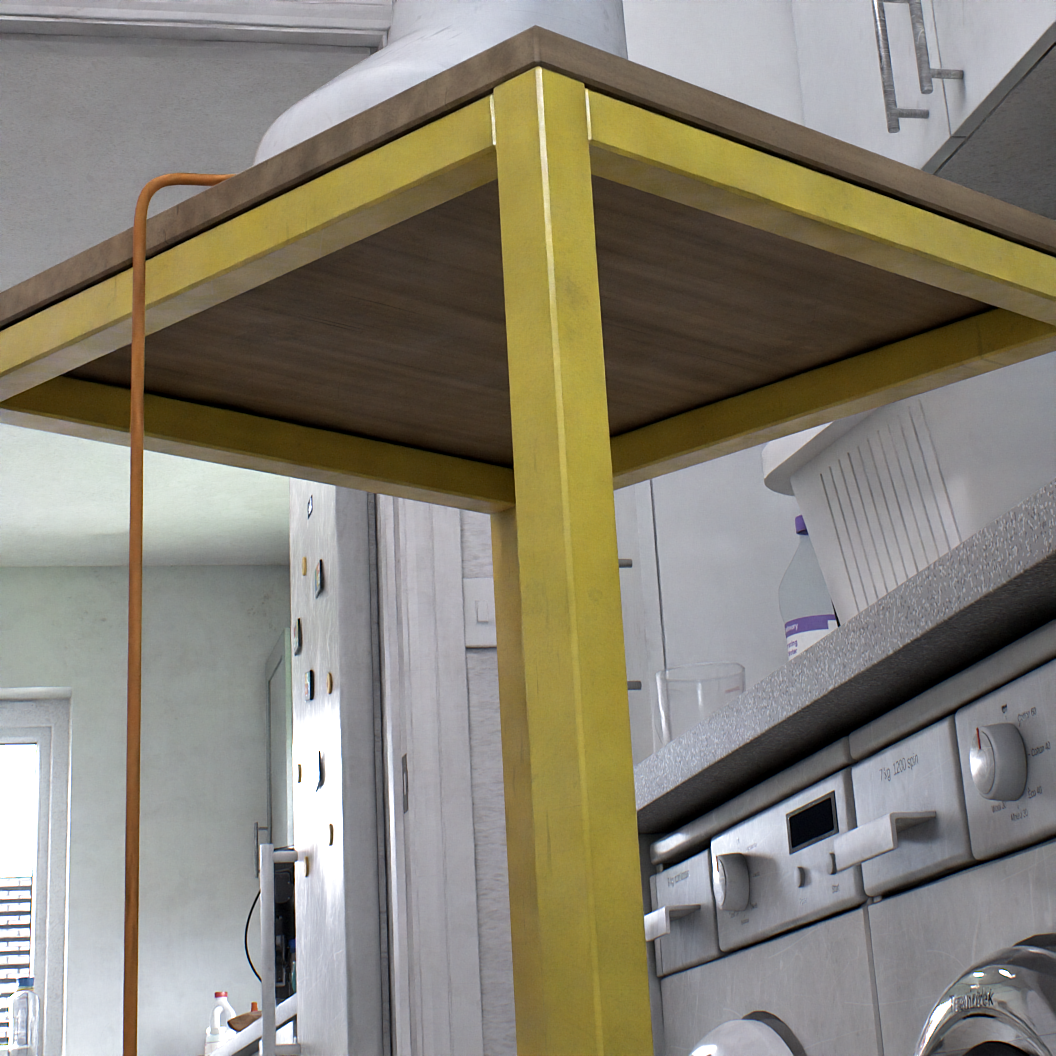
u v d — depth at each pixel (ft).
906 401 5.885
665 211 3.210
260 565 26.244
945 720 5.387
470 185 2.886
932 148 7.813
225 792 25.172
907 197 3.221
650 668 8.127
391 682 9.744
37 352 3.376
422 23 3.607
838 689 5.662
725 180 2.948
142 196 3.096
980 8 7.467
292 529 13.927
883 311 3.640
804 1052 6.339
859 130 8.490
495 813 9.492
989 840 5.123
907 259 3.214
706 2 9.260
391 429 4.048
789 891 6.379
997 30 7.332
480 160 2.818
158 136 15.626
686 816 7.503
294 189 3.046
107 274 3.301
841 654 5.615
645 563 8.277
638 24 9.155
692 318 3.617
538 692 2.508
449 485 4.160
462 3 3.589
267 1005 12.815
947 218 3.282
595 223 3.235
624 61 2.878
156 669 25.545
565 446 2.579
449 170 2.841
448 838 9.365
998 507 5.551
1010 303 3.405
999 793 4.953
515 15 3.555
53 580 25.703
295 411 3.924
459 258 3.325
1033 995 4.581
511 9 3.563
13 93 14.899
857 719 6.059
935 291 3.570
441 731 9.531
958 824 5.289
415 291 3.436
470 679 9.692
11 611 25.475
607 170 2.869
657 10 9.198
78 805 24.807
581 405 2.619
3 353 3.440
